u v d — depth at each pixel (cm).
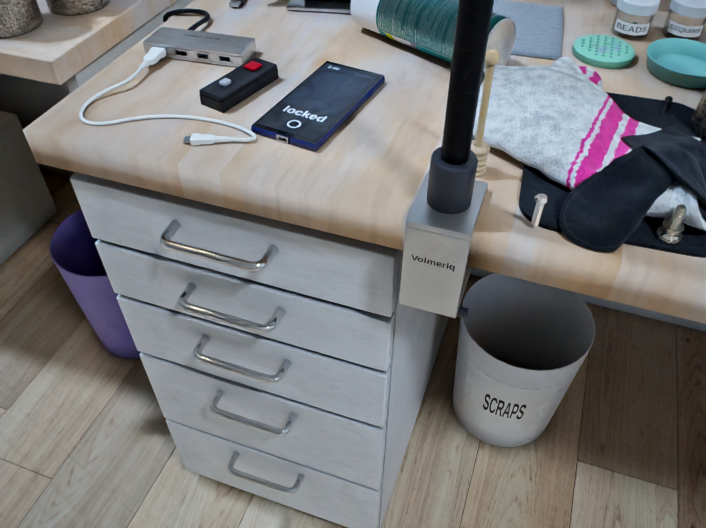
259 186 53.4
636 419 122.1
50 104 161.3
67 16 75.0
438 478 113.4
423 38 66.4
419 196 50.6
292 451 90.2
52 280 148.6
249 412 86.4
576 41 70.3
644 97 62.7
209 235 63.1
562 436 119.5
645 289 46.8
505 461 115.8
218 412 82.4
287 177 53.7
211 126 59.4
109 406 124.0
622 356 133.0
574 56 69.8
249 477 94.0
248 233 60.8
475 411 113.3
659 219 49.2
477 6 38.1
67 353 133.2
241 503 110.0
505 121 55.3
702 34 74.2
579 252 47.1
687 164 46.3
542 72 59.1
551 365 121.1
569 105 55.1
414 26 66.5
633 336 136.8
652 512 108.8
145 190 63.0
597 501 110.3
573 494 111.3
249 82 62.3
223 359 79.0
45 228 162.1
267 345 73.2
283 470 95.7
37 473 113.8
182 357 82.3
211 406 83.0
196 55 67.8
